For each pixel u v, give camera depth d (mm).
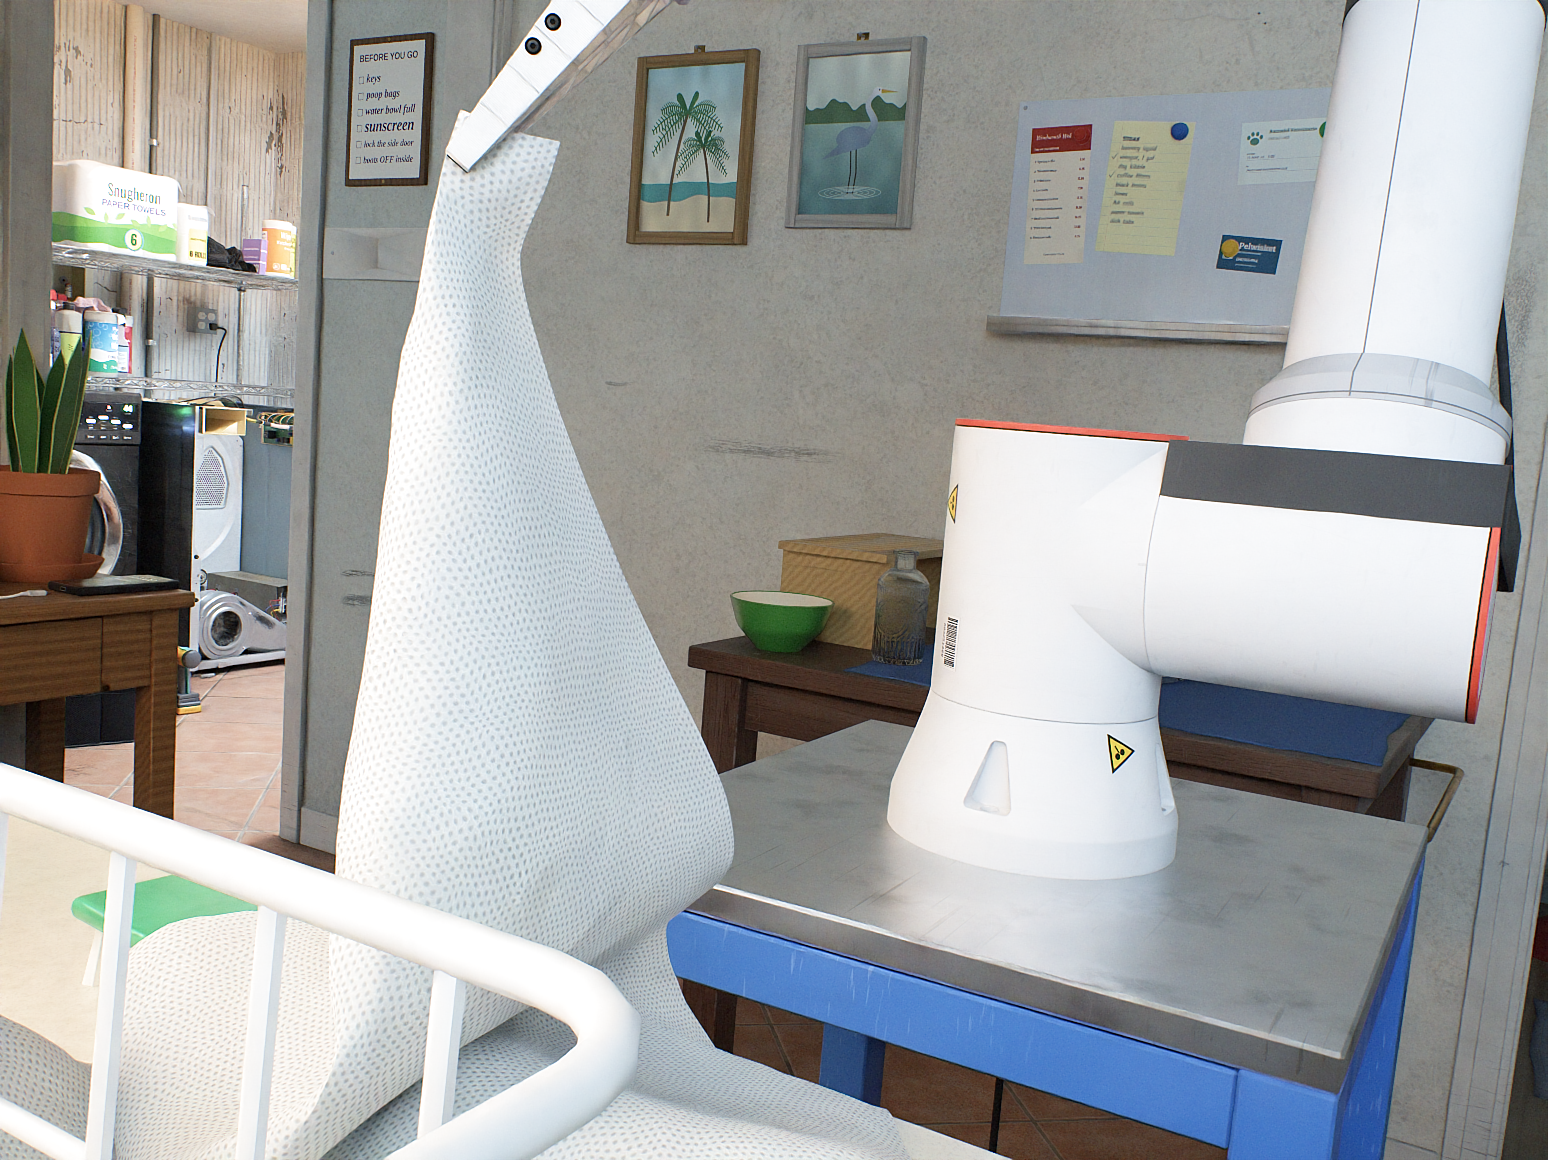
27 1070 300
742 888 615
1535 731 1944
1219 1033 513
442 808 282
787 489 2552
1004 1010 556
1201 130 2127
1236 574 619
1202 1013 519
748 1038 2452
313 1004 346
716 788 379
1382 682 608
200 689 4760
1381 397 608
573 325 2779
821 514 2519
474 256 313
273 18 5414
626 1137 294
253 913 381
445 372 299
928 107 2361
